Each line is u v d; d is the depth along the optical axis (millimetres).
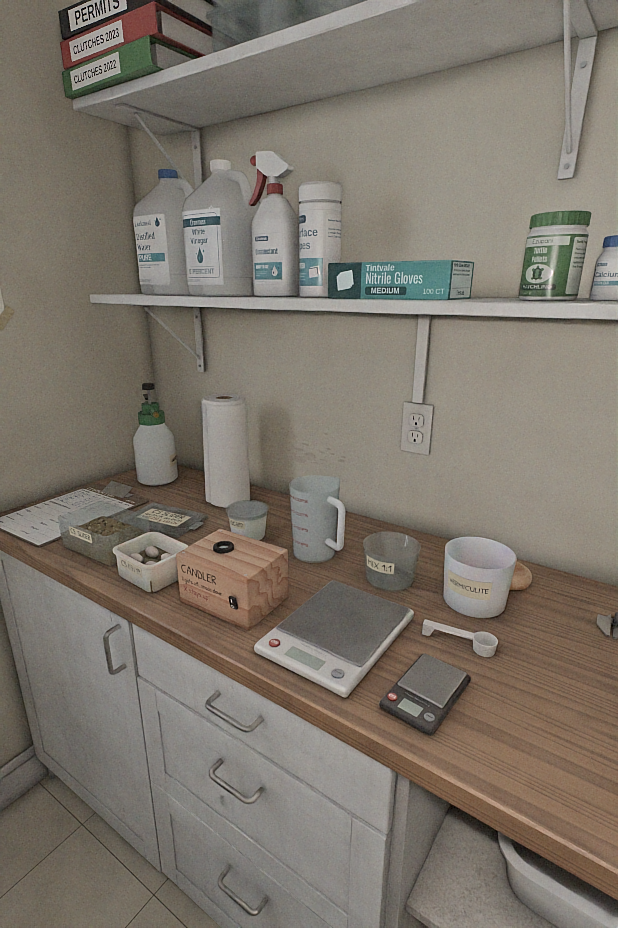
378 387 1190
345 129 1069
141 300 1190
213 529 1218
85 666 1177
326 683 727
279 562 902
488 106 913
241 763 905
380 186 1060
